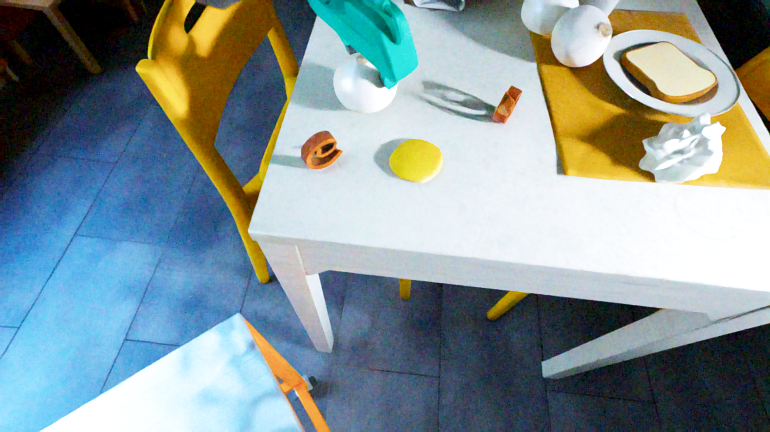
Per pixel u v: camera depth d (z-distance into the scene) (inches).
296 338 43.72
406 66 16.24
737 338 45.88
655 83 22.54
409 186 19.15
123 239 49.02
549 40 25.67
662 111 22.61
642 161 20.16
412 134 20.91
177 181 53.85
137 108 60.49
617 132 21.63
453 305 46.46
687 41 24.99
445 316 45.74
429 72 23.54
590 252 17.70
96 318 43.91
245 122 59.94
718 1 82.92
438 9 26.90
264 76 65.40
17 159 54.58
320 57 23.82
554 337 44.99
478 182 19.46
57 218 50.14
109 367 41.36
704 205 19.32
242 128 59.29
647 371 43.49
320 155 18.50
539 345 44.45
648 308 47.28
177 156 56.06
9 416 38.79
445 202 18.76
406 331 44.65
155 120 59.39
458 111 21.95
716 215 19.04
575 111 22.34
